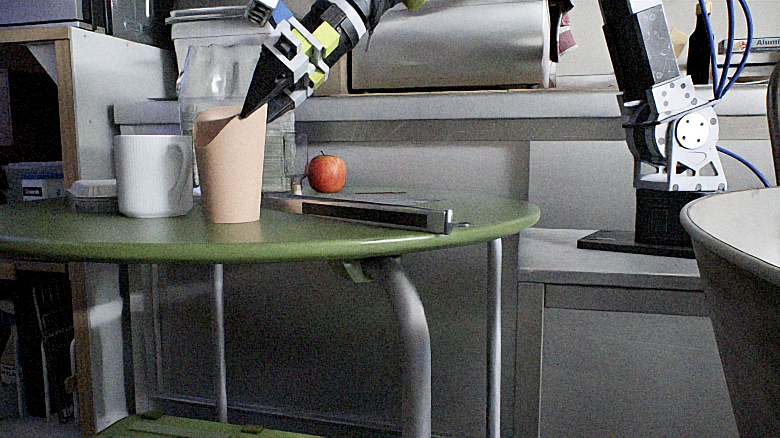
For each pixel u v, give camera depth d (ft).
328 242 1.598
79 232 1.748
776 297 0.426
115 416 4.602
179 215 2.179
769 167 3.232
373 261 1.764
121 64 4.535
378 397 4.158
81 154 4.191
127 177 2.083
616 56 2.351
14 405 5.004
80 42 4.148
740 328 0.533
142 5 4.853
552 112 3.474
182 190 2.117
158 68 4.945
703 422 3.484
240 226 1.881
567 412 3.708
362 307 4.113
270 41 1.786
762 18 4.991
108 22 4.441
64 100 4.169
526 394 2.100
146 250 1.538
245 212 1.978
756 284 0.459
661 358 3.509
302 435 3.238
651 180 2.415
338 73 4.043
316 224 1.930
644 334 3.521
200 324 4.517
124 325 4.663
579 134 3.483
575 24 5.418
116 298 4.569
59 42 4.123
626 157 3.435
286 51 1.776
